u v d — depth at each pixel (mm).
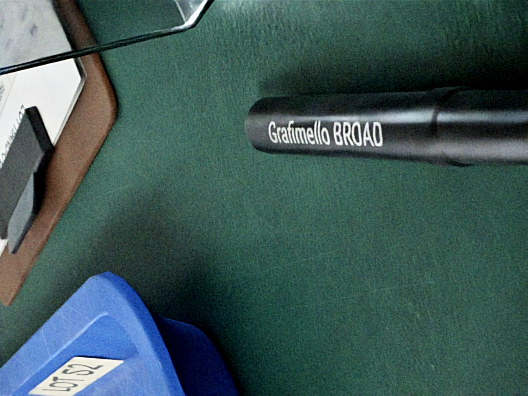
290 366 374
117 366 488
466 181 273
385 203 303
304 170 333
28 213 509
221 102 363
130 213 450
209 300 412
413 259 300
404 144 263
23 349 507
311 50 312
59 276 545
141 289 463
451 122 247
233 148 365
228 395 405
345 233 324
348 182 315
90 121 450
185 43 372
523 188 257
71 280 532
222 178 377
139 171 432
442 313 295
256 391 400
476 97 245
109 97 429
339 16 297
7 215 553
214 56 359
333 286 337
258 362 393
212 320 414
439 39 267
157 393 385
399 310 312
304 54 316
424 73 275
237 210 374
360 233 317
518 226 262
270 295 372
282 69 327
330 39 303
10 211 547
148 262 449
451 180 277
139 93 413
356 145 280
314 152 301
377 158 280
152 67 398
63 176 493
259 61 337
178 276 429
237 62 348
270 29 327
